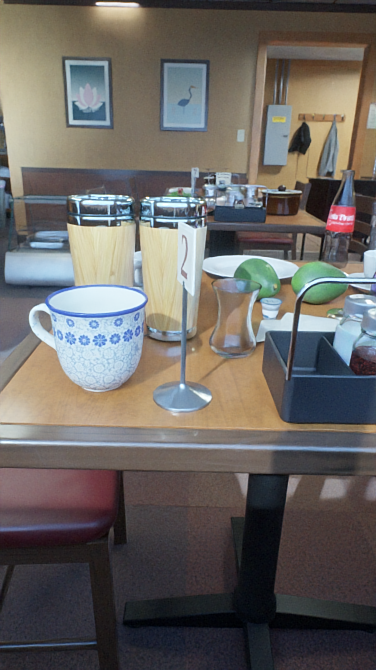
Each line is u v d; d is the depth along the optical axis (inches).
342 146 276.35
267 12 169.42
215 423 15.74
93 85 179.13
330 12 168.98
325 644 37.56
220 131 184.74
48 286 137.50
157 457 14.67
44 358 20.39
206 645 37.22
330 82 263.81
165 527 48.98
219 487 55.19
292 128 273.20
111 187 193.55
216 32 172.08
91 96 180.59
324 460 14.70
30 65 177.34
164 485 55.26
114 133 185.79
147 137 186.10
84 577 42.91
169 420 15.84
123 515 45.35
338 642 37.75
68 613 39.50
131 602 39.22
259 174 283.22
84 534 26.14
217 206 70.59
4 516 26.33
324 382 15.18
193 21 170.92
